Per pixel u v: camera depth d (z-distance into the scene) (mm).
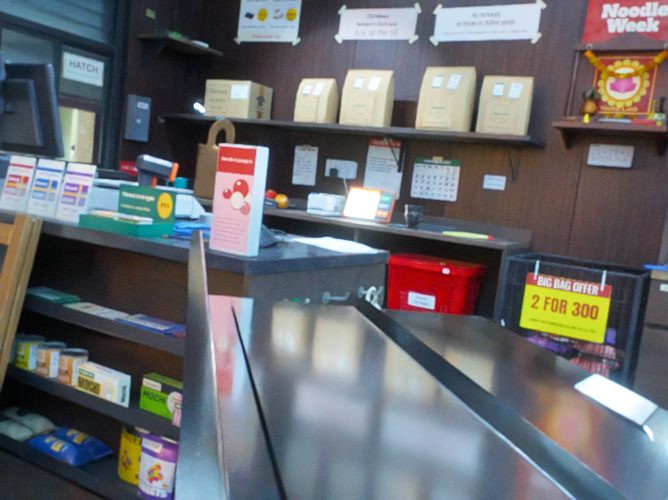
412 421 560
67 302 1641
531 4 3065
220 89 3680
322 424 529
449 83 3062
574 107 2969
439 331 971
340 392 616
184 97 4028
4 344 1519
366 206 3314
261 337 791
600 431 607
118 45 3614
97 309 1595
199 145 3702
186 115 3781
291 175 3766
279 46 3781
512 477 470
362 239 3172
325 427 523
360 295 1673
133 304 1618
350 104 3312
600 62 2861
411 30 3367
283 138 3786
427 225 3125
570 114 2960
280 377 640
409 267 3039
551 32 3024
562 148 3013
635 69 2841
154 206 1540
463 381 662
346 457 470
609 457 545
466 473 467
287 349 749
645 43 2787
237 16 3926
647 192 2843
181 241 1444
